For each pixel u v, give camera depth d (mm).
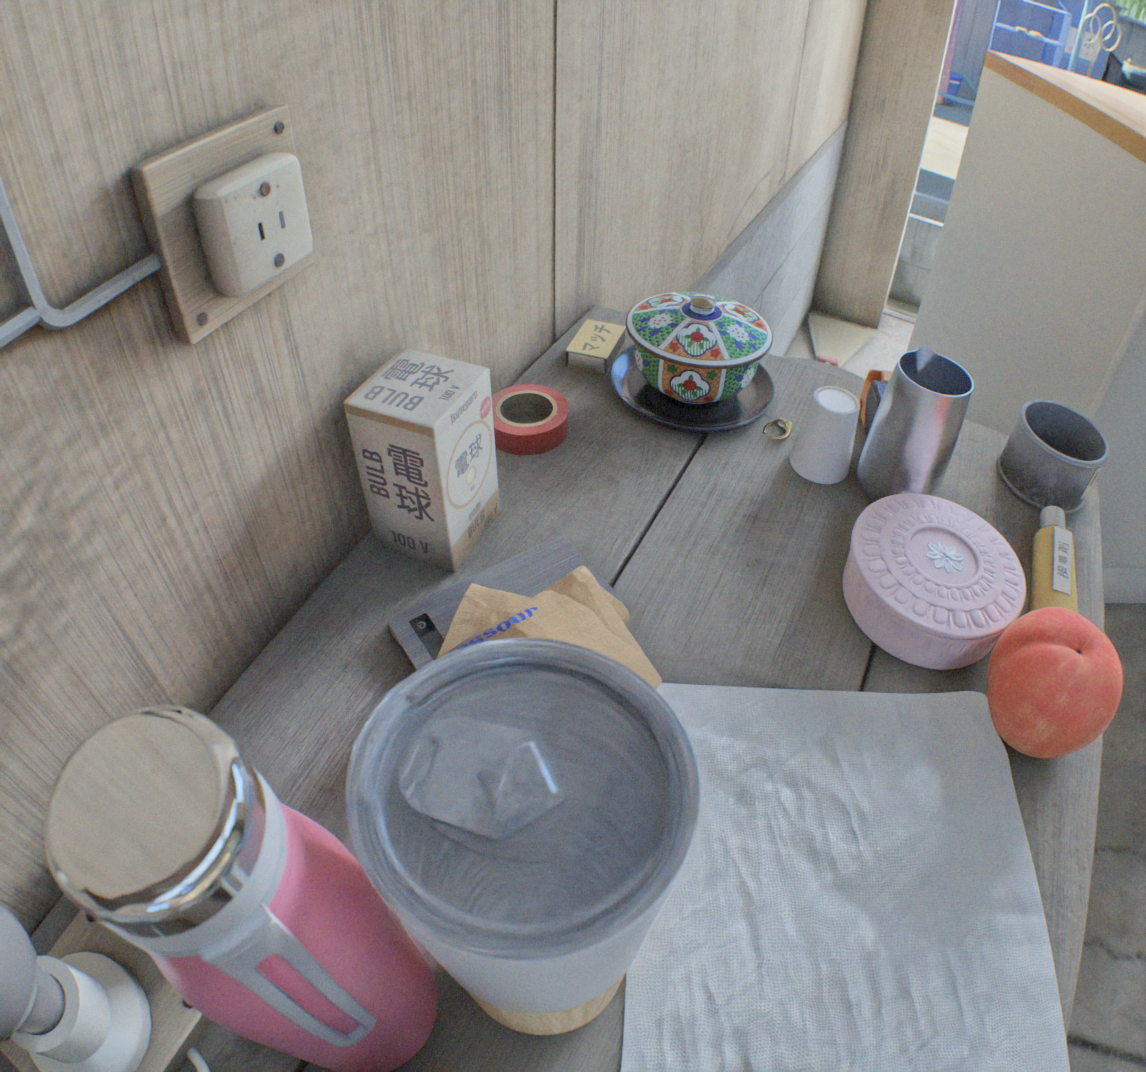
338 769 384
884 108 1701
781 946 325
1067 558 466
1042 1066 276
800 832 364
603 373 628
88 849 130
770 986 312
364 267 403
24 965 201
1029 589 481
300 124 312
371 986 205
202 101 257
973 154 1399
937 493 543
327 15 292
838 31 1321
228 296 305
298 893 168
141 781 142
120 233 251
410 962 251
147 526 324
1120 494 1210
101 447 284
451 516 446
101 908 124
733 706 415
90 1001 246
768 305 1560
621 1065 290
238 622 412
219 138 262
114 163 234
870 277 2061
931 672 434
